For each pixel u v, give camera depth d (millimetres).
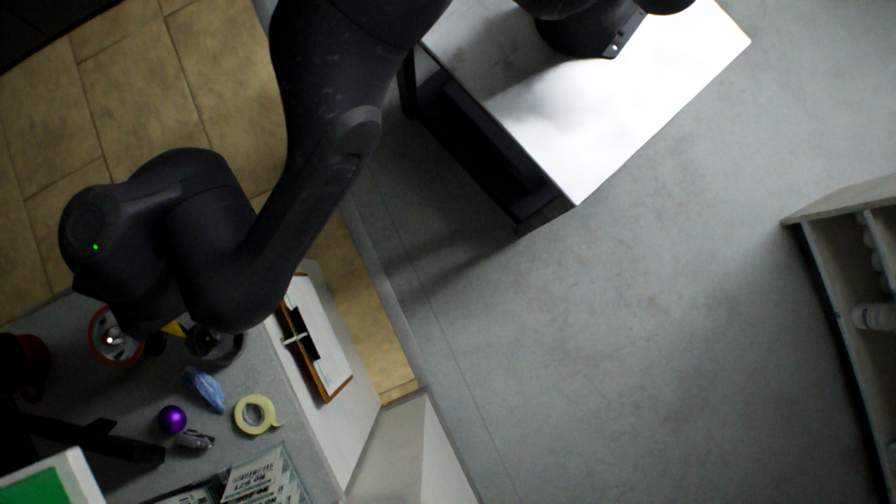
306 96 530
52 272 1877
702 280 1939
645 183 1946
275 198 567
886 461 1795
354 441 1305
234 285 591
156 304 687
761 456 1924
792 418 1932
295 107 537
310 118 535
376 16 502
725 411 1926
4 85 1895
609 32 1066
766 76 1974
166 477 989
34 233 1880
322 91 527
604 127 1147
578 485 1903
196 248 602
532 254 1926
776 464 1924
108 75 1908
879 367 1806
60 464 383
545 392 1911
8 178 1884
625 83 1152
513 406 1907
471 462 1896
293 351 1156
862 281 1815
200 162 635
